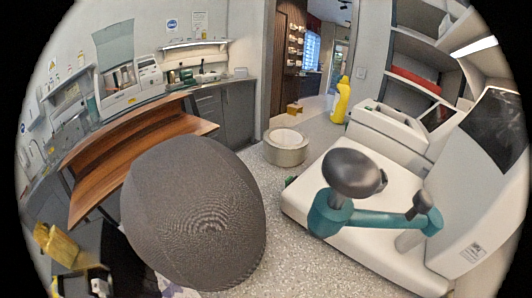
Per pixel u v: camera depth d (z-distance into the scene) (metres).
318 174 0.233
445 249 0.073
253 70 1.473
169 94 1.007
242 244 0.113
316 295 0.135
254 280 0.151
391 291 0.118
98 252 0.052
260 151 0.362
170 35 0.920
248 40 1.277
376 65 0.715
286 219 0.224
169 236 0.079
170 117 0.797
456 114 0.154
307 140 0.319
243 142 1.993
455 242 0.061
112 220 0.612
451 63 0.191
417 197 0.081
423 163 0.250
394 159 0.311
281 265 0.168
